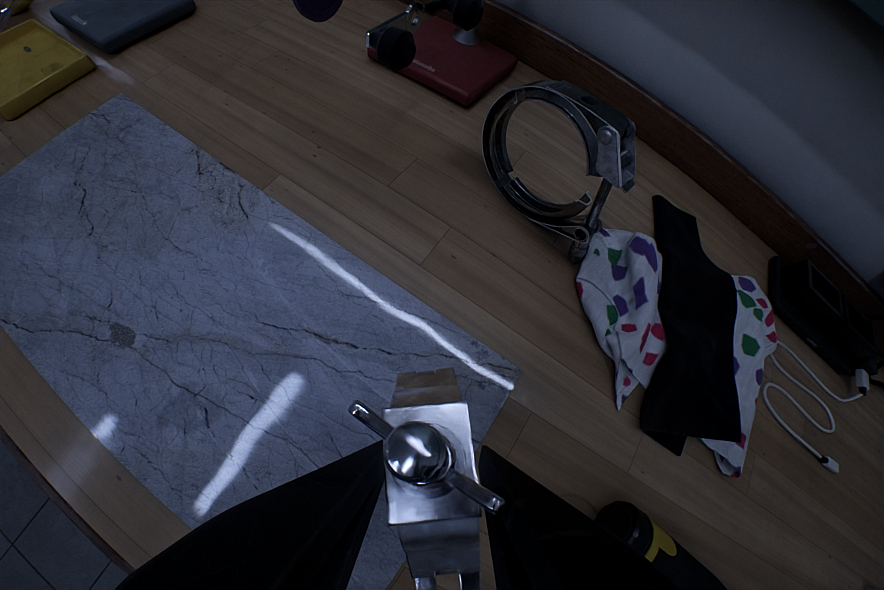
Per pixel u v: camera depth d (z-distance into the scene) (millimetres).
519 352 220
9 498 617
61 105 217
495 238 247
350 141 255
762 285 304
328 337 199
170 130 227
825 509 224
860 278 283
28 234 176
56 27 248
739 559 194
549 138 303
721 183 316
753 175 292
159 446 156
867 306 293
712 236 310
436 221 242
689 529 197
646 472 207
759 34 207
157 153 218
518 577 61
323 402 185
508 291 234
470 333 218
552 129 309
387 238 230
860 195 240
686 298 250
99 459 146
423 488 62
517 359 218
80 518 134
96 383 158
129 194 202
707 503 206
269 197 223
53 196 189
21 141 198
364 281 215
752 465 225
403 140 265
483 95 308
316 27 307
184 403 167
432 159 263
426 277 225
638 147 334
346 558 62
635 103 310
